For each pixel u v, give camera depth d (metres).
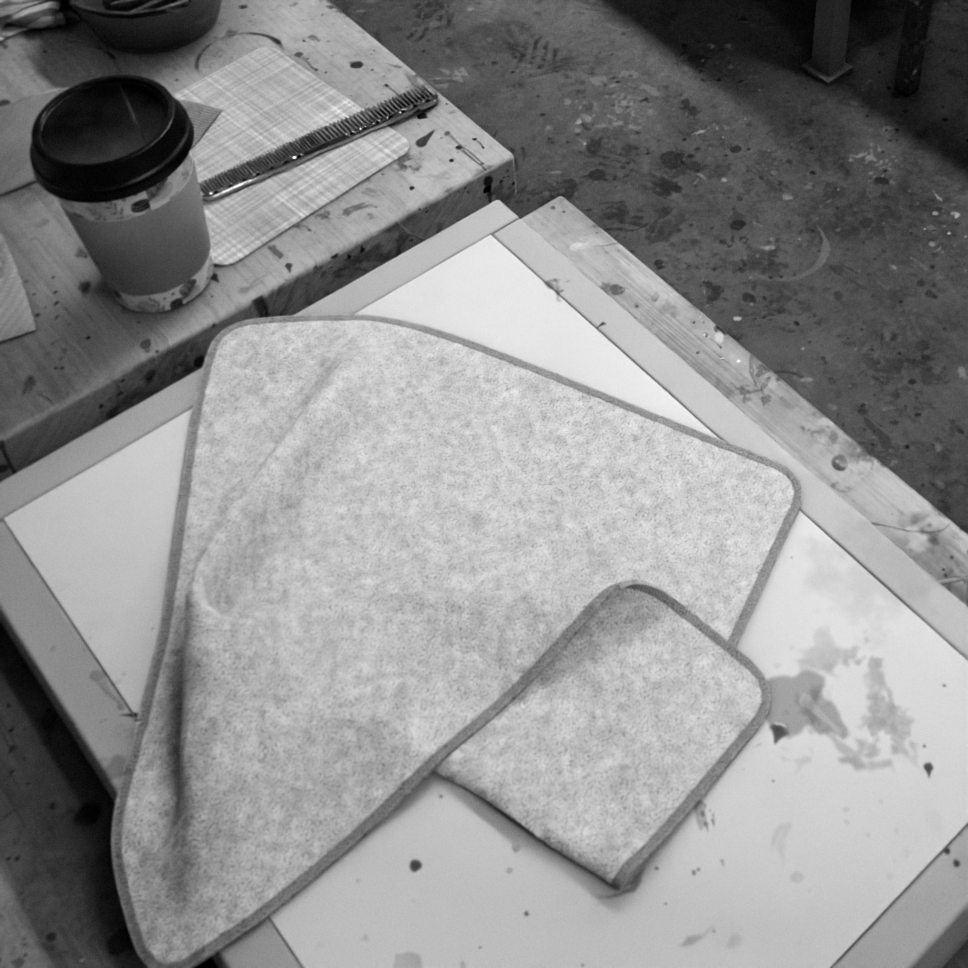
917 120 2.382
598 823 0.634
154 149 0.847
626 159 2.295
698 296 2.089
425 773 0.647
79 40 1.127
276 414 0.795
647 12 2.574
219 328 0.931
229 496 0.756
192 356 0.927
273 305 0.954
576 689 0.682
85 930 0.662
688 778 0.653
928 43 2.532
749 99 2.409
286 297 0.959
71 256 0.962
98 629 0.702
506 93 2.403
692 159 2.299
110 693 0.679
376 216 0.997
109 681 0.684
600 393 0.811
